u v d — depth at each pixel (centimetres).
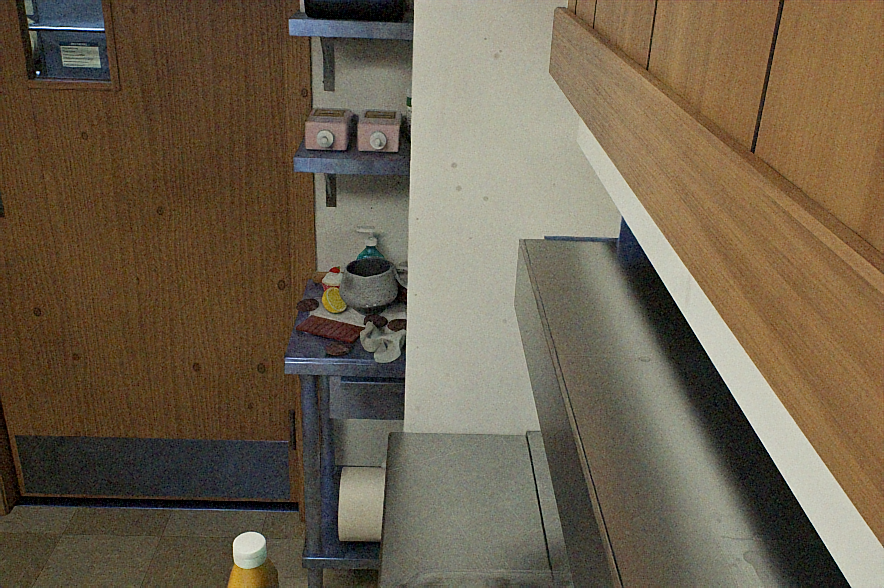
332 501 245.0
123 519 272.0
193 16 216.1
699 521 40.4
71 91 223.6
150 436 269.1
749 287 34.7
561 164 96.2
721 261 38.0
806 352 29.5
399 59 214.2
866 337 25.6
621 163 57.4
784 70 35.3
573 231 99.6
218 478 276.0
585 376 52.4
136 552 258.7
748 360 44.1
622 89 57.7
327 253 236.0
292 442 269.0
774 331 32.2
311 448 210.4
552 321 59.2
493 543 91.2
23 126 227.3
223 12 215.8
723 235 37.8
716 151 39.0
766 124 36.9
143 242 241.6
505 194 97.7
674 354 55.5
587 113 69.6
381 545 90.4
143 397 263.0
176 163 232.1
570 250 71.5
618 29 65.5
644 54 57.6
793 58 34.4
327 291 214.8
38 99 224.4
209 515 275.3
